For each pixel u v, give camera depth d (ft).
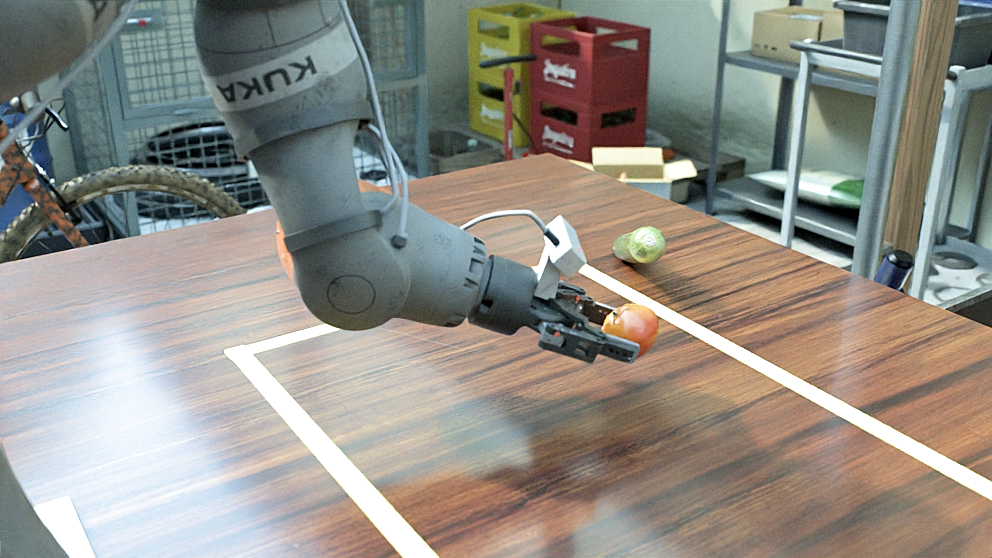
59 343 3.907
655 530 2.803
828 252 11.772
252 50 2.665
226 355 3.799
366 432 3.288
